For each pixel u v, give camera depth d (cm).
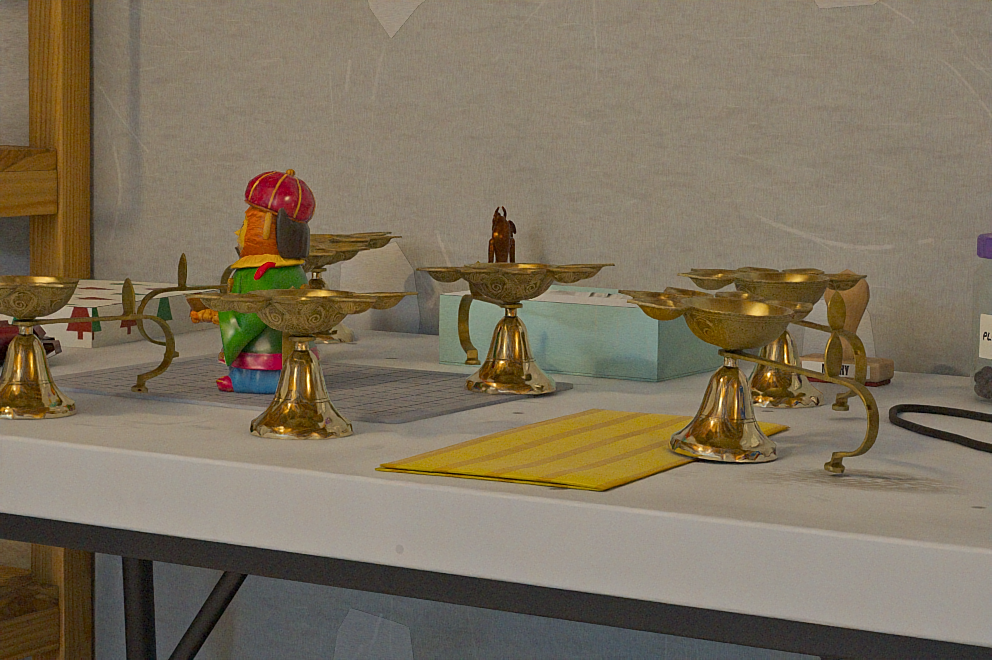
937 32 173.9
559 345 171.1
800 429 145.8
